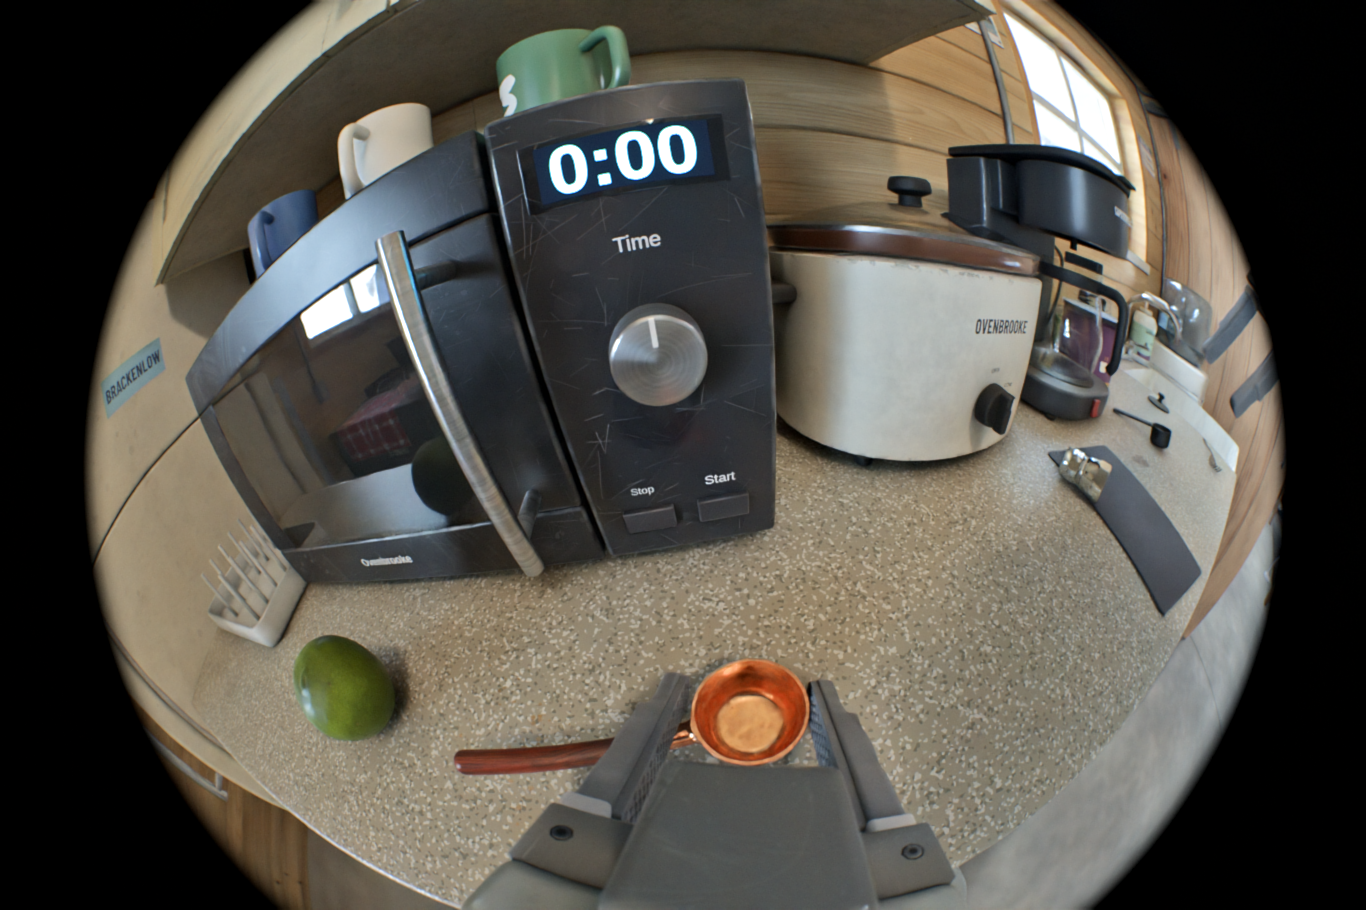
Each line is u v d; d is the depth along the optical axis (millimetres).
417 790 117
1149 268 364
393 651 197
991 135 306
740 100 96
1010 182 246
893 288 195
